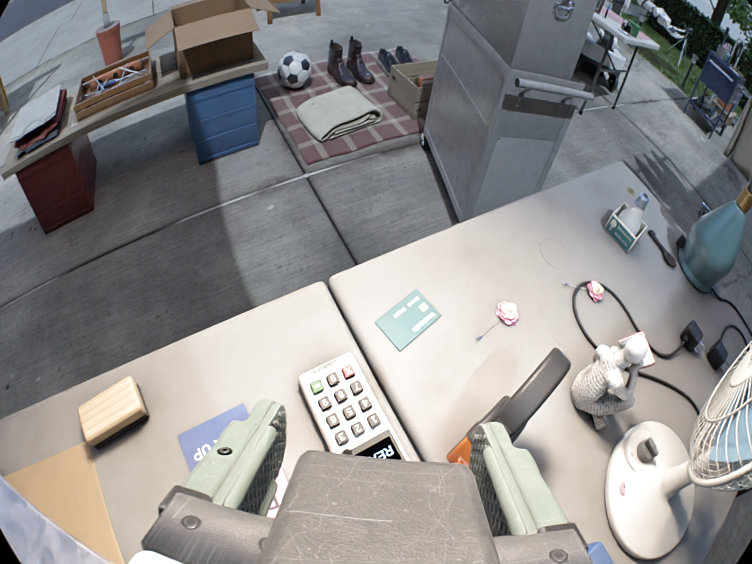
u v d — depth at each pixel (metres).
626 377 0.547
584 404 0.490
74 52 2.664
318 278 1.499
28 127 1.102
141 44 2.653
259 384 0.486
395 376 0.516
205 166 1.789
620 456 0.453
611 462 0.454
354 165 1.893
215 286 1.421
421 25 3.165
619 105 2.965
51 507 0.321
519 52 1.067
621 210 0.754
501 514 0.106
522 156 1.394
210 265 1.471
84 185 1.446
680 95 3.901
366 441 0.443
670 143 2.792
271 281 1.466
